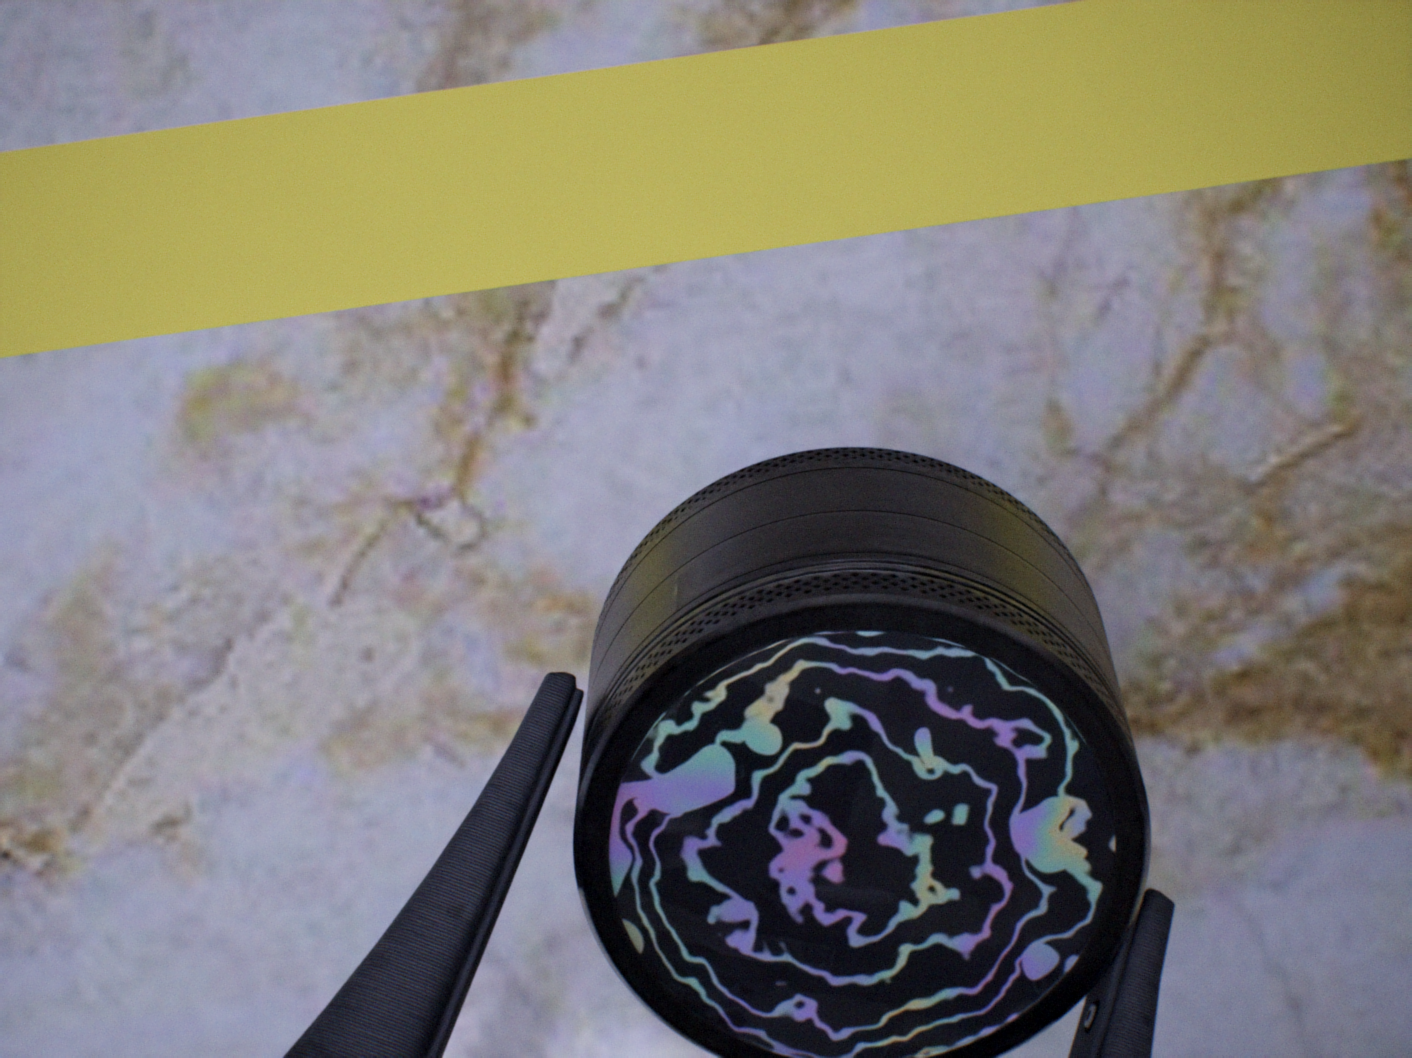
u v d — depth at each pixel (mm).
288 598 501
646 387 508
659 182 513
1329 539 504
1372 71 517
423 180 513
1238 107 516
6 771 496
